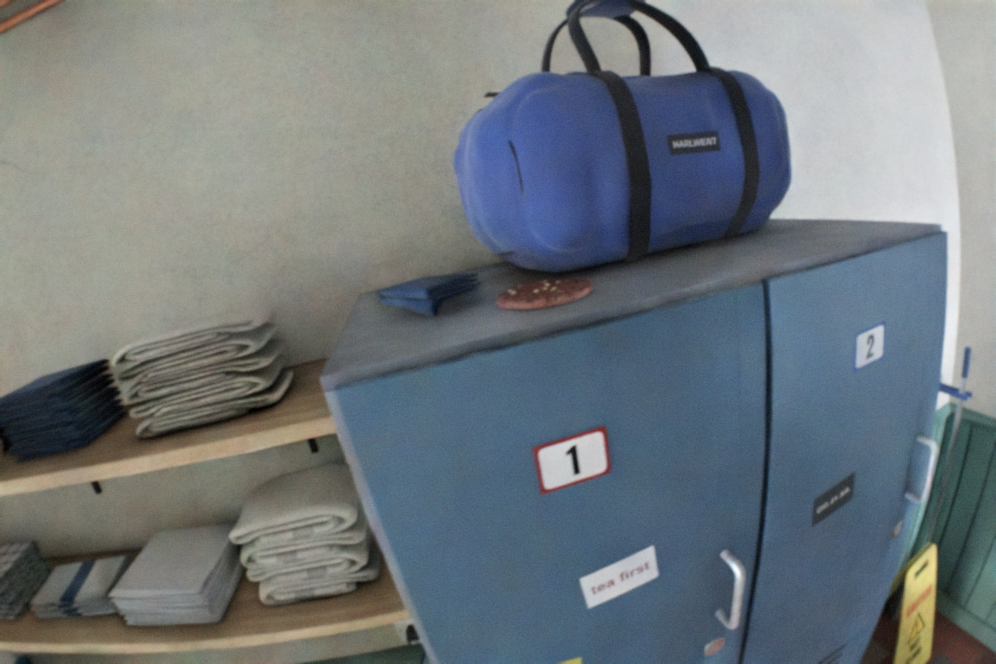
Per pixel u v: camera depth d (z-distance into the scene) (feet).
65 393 1.669
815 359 1.303
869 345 1.362
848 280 1.281
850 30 2.974
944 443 4.329
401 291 1.524
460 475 1.106
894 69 3.159
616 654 1.376
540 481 1.155
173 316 2.361
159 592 1.819
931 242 1.375
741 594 1.296
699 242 2.001
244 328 1.813
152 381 1.731
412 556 1.123
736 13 2.730
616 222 1.638
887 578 1.807
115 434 1.843
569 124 1.494
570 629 1.297
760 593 1.493
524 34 2.485
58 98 1.929
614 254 1.741
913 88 3.255
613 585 1.290
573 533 1.214
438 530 1.124
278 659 2.921
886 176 3.314
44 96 1.897
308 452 2.681
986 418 3.667
